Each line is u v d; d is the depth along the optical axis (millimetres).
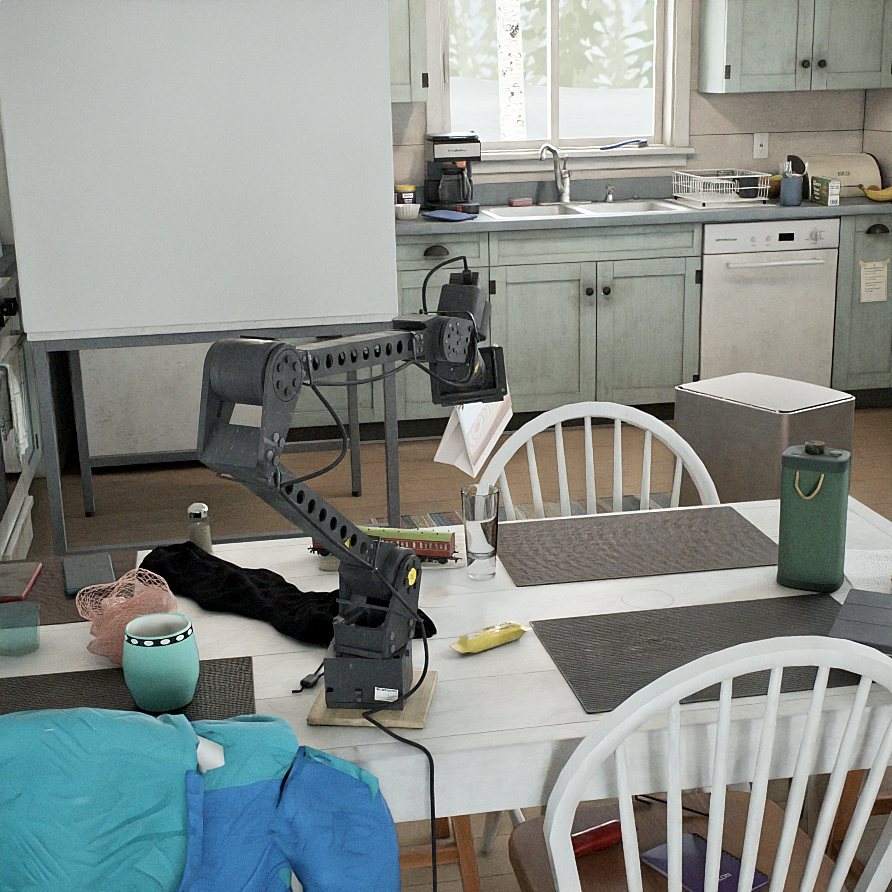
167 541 3951
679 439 2589
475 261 5573
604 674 1774
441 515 4790
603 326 5741
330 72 3661
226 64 3608
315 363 1542
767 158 6307
